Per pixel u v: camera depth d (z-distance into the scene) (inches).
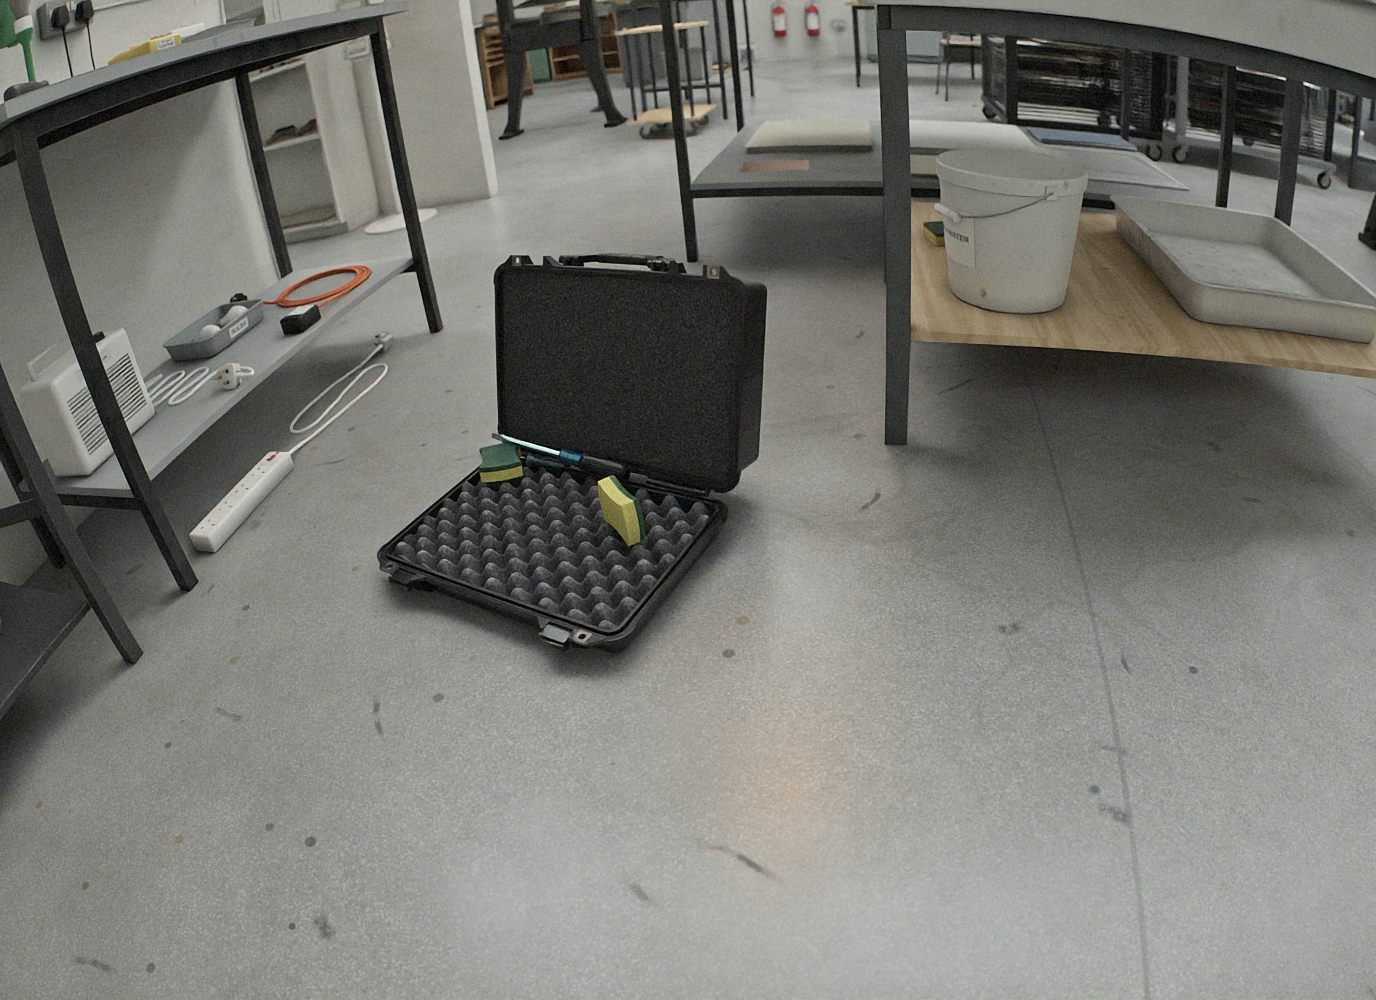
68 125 48.15
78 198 54.23
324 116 119.78
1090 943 25.80
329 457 62.94
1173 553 43.68
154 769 36.37
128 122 58.07
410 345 80.99
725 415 47.75
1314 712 32.21
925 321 52.28
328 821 33.94
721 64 178.10
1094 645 38.77
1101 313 52.14
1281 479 48.35
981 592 43.14
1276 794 29.11
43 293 52.30
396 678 41.72
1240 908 25.16
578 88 308.74
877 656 40.20
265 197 76.49
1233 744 31.98
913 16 39.41
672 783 35.07
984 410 59.14
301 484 59.86
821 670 39.85
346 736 38.39
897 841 31.32
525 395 54.44
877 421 59.03
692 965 27.64
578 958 28.15
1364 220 110.17
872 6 217.72
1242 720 32.98
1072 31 37.58
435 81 125.04
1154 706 34.85
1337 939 22.36
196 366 61.85
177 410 54.32
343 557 51.28
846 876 30.27
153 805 34.31
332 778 36.11
